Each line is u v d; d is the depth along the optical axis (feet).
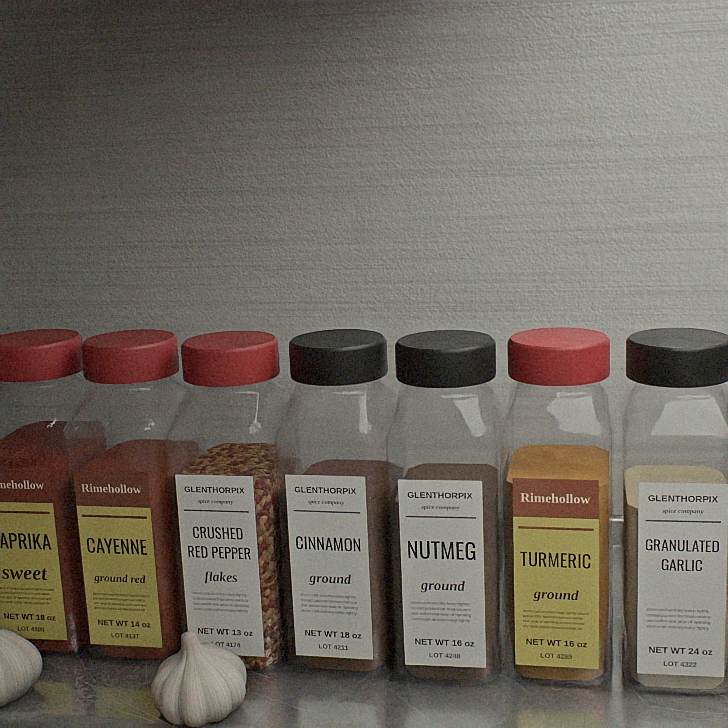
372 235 2.790
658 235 2.665
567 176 2.674
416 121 2.710
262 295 2.875
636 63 2.591
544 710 2.085
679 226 2.652
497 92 2.661
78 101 2.852
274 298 2.871
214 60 2.766
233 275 2.878
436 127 2.704
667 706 2.081
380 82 2.705
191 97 2.797
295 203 2.808
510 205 2.713
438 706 2.114
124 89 2.823
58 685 2.251
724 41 2.547
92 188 2.896
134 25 2.783
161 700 2.075
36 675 2.221
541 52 2.623
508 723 2.048
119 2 2.778
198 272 2.893
